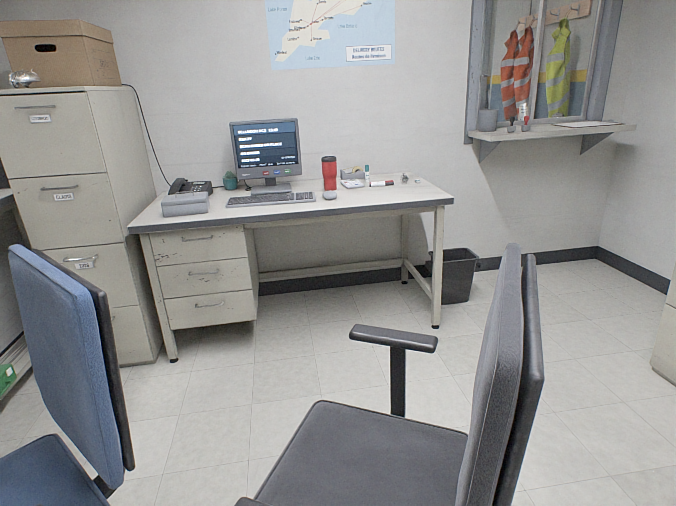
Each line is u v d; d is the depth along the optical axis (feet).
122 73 7.487
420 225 9.352
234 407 6.129
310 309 8.692
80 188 6.016
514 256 2.536
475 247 9.750
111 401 2.793
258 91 7.909
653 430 5.379
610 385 6.170
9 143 5.692
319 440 3.501
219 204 7.092
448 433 3.515
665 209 8.350
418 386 6.343
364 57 7.966
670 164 8.151
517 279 2.259
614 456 5.046
